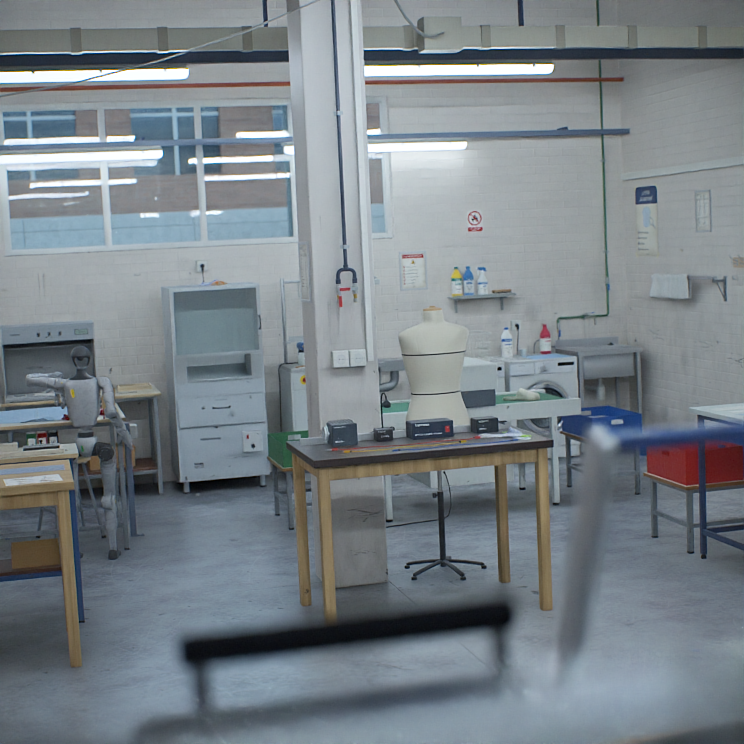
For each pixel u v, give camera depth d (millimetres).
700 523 7492
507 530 7165
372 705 408
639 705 417
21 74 8363
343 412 7175
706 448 8083
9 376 10367
